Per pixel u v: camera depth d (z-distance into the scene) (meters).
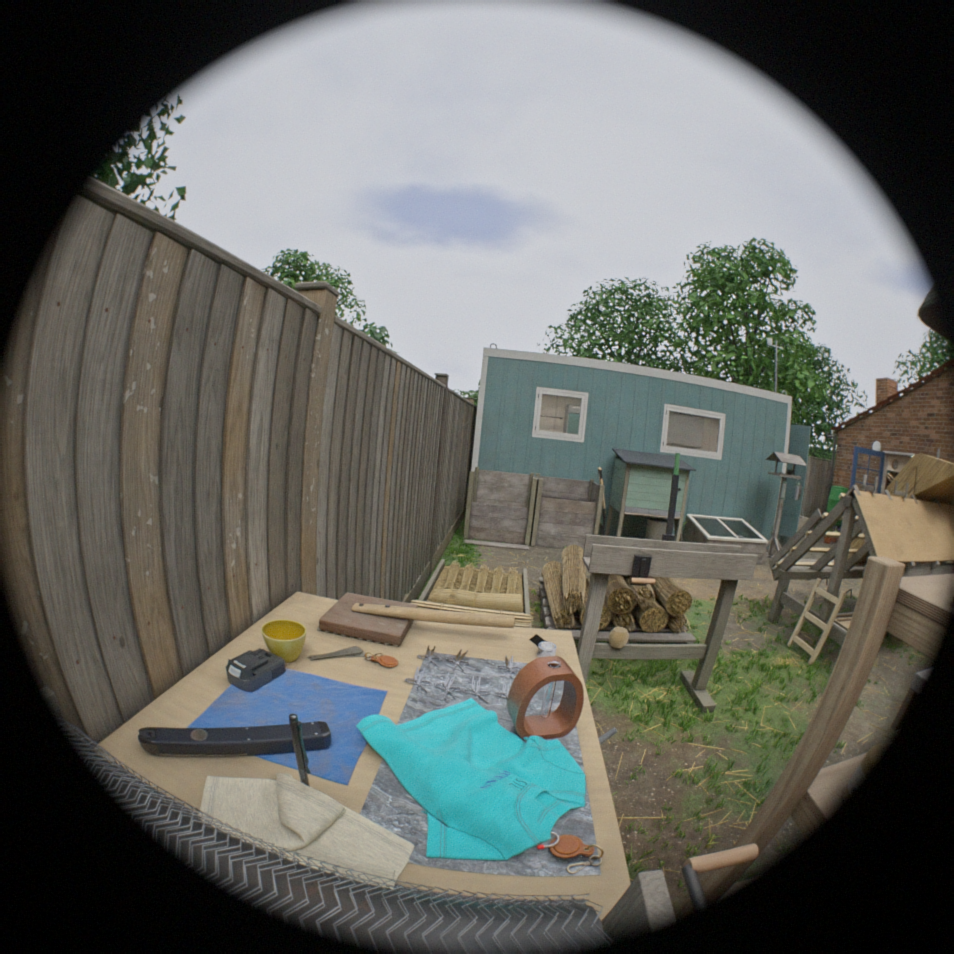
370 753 0.580
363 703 0.717
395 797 0.487
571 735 0.674
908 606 0.307
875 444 5.879
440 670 0.881
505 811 0.444
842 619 2.155
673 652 1.983
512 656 0.972
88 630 0.423
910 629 0.292
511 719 0.680
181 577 0.680
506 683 0.852
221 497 0.824
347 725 0.641
